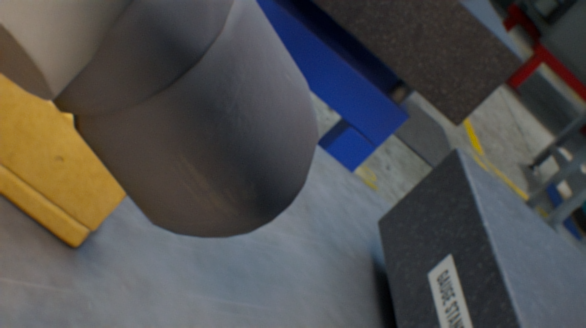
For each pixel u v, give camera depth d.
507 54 1.418
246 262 0.402
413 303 0.436
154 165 0.084
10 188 0.314
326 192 0.517
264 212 0.090
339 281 0.452
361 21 1.394
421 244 0.462
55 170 0.312
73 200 0.316
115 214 0.358
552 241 0.494
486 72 1.427
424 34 1.404
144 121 0.080
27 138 0.308
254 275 0.399
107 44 0.076
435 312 0.419
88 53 0.075
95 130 0.082
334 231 0.489
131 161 0.084
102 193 0.316
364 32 1.400
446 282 0.426
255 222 0.091
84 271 0.320
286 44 1.457
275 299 0.398
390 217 0.500
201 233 0.091
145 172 0.085
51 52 0.071
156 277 0.348
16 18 0.069
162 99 0.080
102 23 0.074
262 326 0.375
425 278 0.441
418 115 4.964
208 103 0.081
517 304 0.384
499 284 0.397
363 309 0.449
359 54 1.558
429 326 0.416
